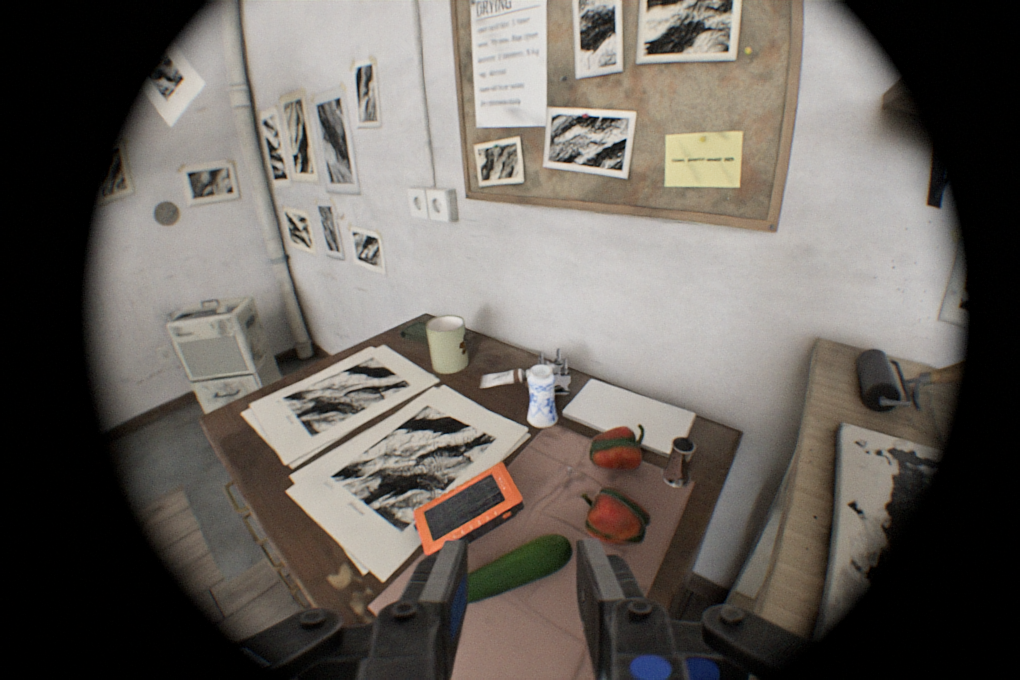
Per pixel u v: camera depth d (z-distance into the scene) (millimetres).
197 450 1552
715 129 611
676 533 562
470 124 933
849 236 551
